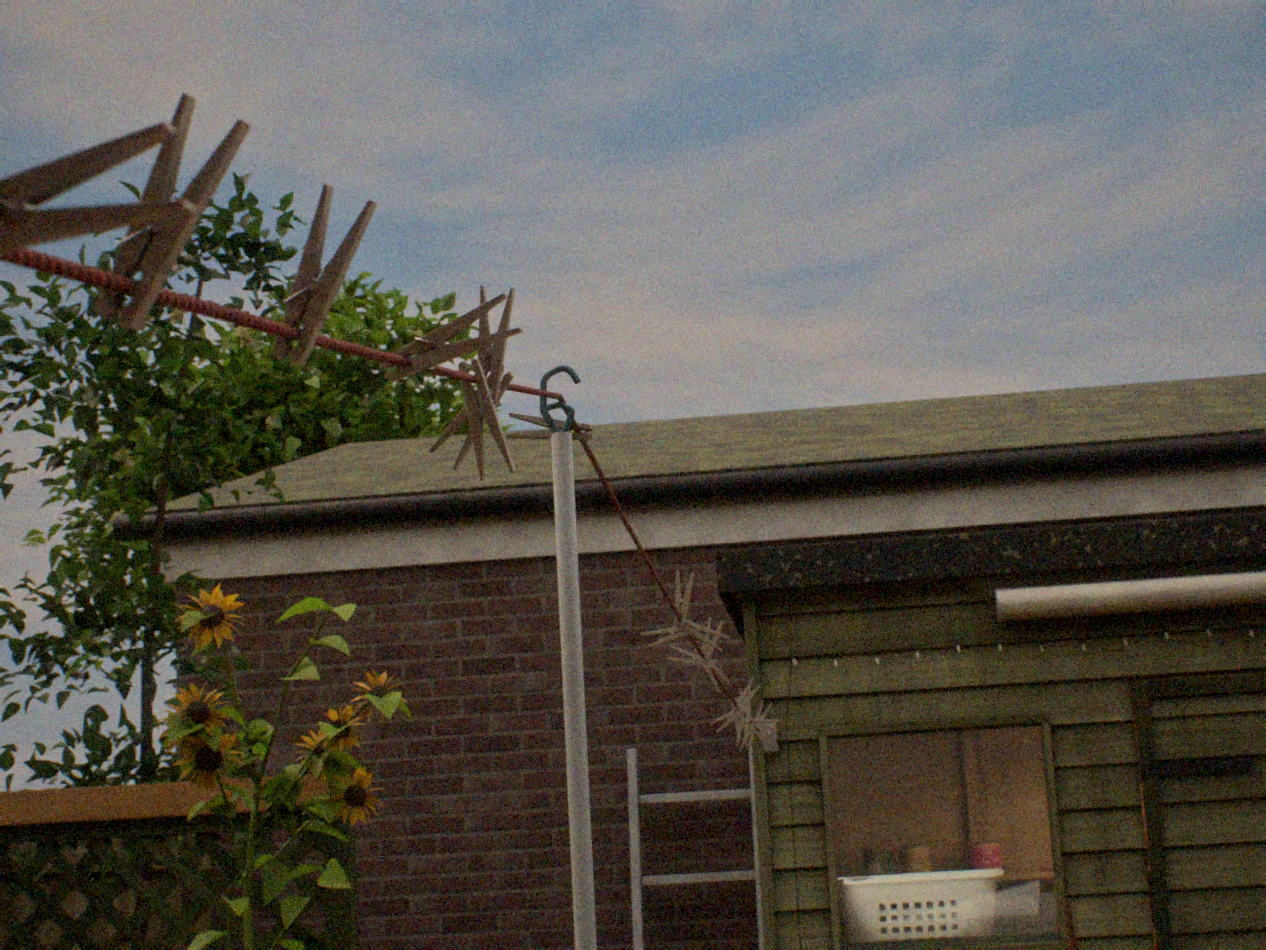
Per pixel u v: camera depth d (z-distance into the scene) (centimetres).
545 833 813.2
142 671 637.7
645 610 823.9
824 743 600.2
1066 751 593.4
